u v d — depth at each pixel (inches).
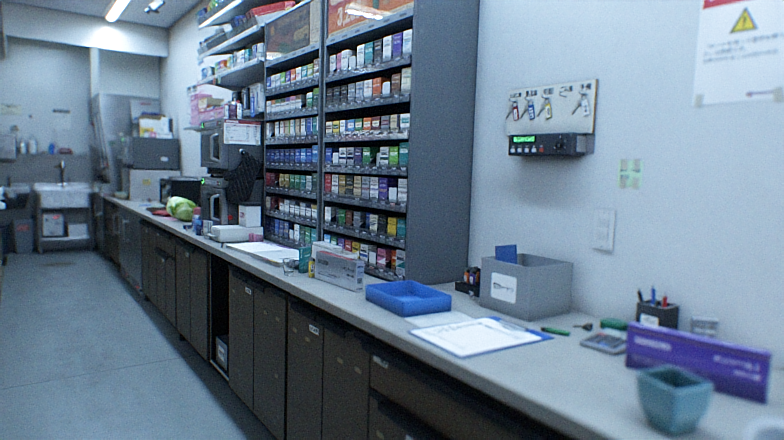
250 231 115.90
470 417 48.51
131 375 118.46
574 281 66.88
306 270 84.97
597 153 63.64
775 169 48.84
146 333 147.06
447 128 77.52
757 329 50.47
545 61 69.43
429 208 77.09
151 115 237.03
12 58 258.54
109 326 152.24
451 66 76.79
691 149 54.80
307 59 106.22
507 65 74.79
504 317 62.75
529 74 71.65
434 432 52.47
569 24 66.27
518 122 72.87
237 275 95.87
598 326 60.31
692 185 54.83
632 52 59.66
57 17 212.68
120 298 182.76
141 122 228.42
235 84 154.80
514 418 43.25
